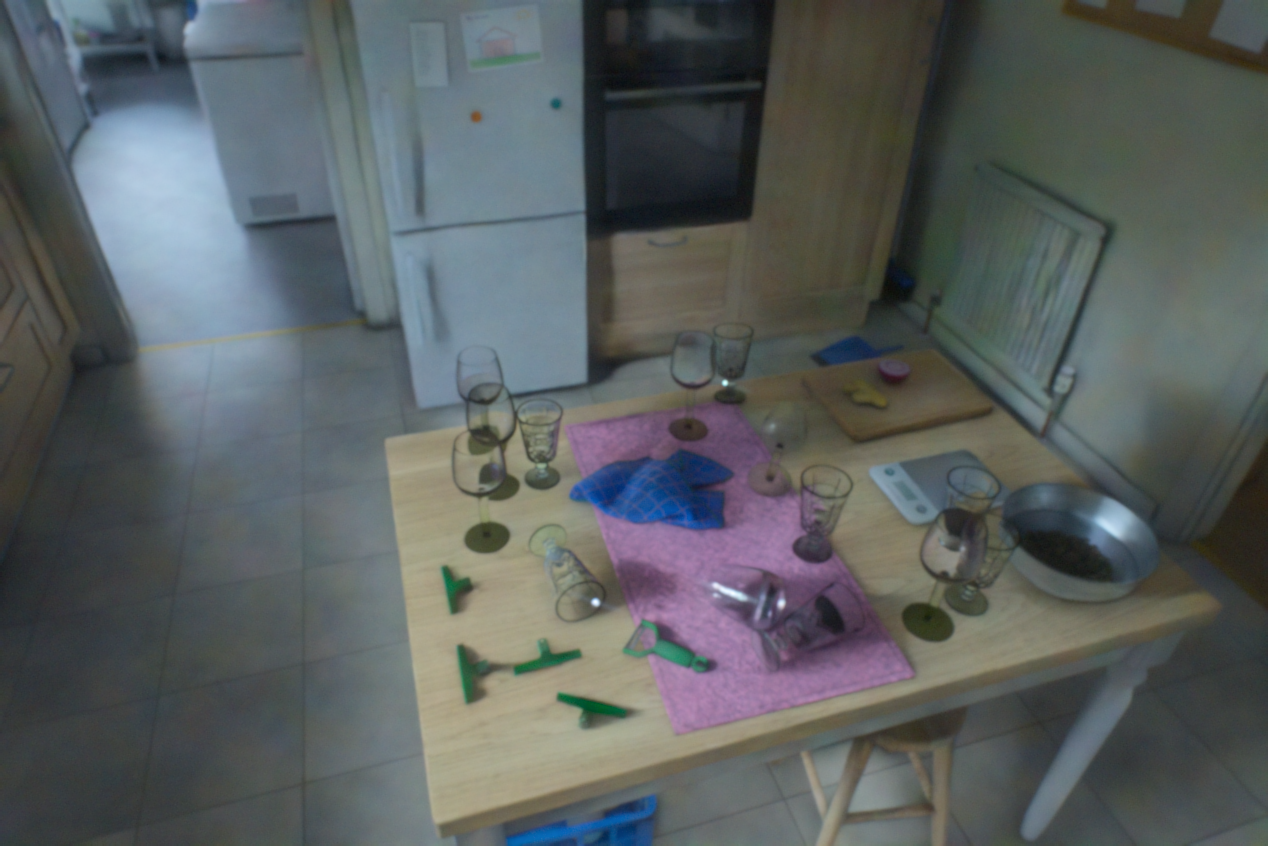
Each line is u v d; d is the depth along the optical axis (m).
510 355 2.856
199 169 4.759
